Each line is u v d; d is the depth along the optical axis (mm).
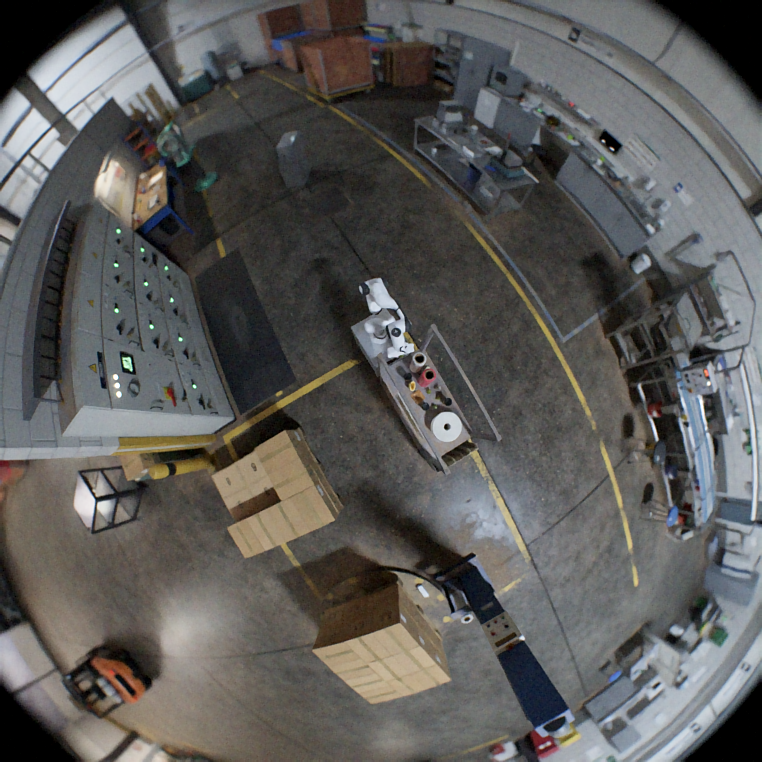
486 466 2819
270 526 2285
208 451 2913
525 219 3224
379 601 2241
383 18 2480
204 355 2771
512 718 2079
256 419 2947
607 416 2832
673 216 1893
